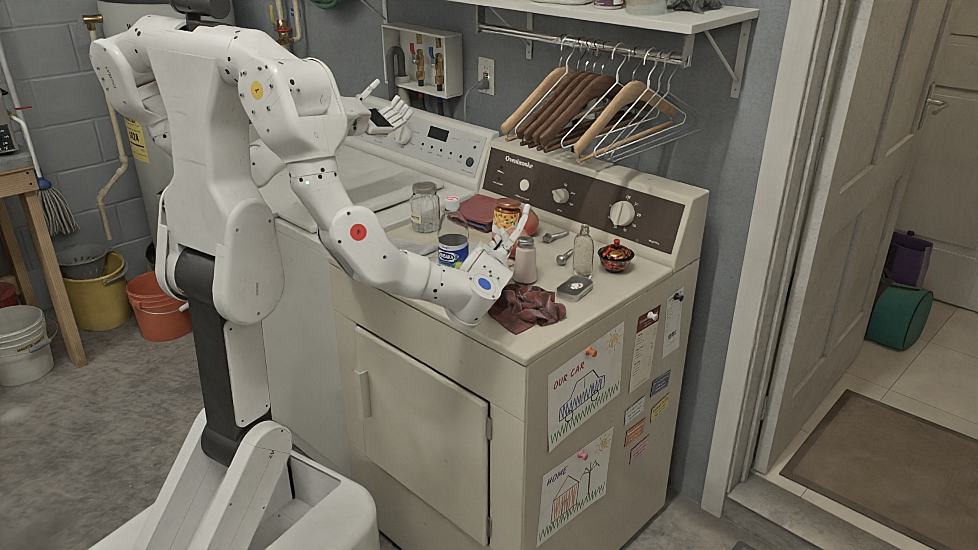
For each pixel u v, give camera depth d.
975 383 2.821
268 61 1.231
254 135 3.167
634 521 2.212
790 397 2.310
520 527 1.723
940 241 3.278
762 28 1.763
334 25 2.901
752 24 1.776
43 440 2.675
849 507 2.252
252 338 1.610
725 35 1.830
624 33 2.022
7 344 2.871
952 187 3.173
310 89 1.280
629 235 1.934
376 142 2.616
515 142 2.212
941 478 2.361
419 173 2.468
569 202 2.053
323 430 2.369
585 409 1.760
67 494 2.441
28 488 2.467
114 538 1.788
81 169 3.401
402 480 2.018
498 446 1.677
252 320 1.523
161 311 3.167
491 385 1.620
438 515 1.972
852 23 1.762
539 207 2.122
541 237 2.021
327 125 1.288
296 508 2.084
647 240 1.900
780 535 2.221
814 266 2.052
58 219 3.304
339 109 1.324
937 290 3.345
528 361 1.514
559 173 2.071
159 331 3.211
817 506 2.265
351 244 1.293
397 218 2.134
